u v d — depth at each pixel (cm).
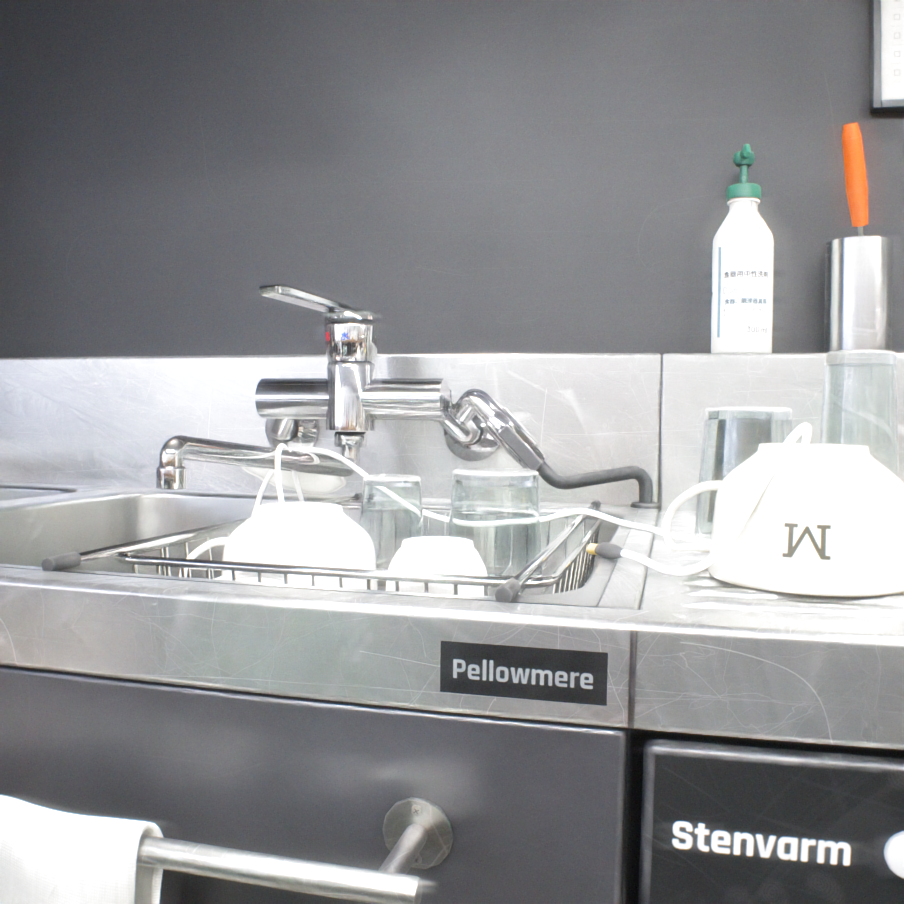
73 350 110.4
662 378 86.5
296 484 81.1
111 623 41.3
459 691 37.2
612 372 87.6
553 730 36.8
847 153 79.3
